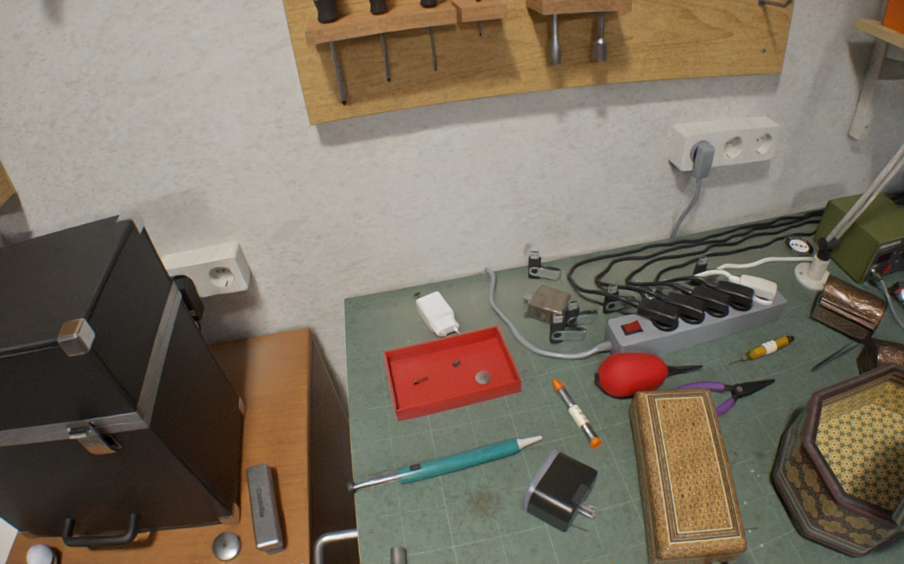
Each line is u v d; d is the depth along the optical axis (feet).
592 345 2.224
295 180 2.208
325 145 2.136
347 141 2.146
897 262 2.291
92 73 1.696
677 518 1.390
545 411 1.974
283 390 2.349
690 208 2.565
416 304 2.432
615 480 1.701
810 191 2.892
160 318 1.600
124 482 1.494
